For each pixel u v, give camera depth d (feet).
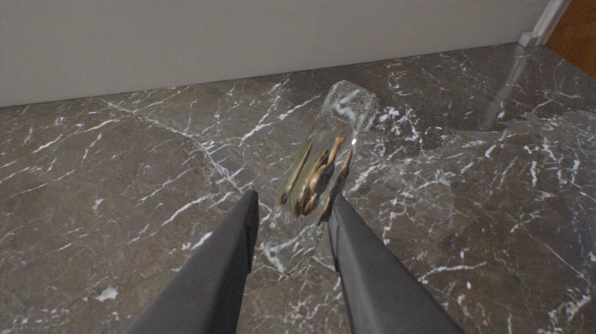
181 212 1.189
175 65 1.573
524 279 1.081
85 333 0.931
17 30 1.316
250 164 1.344
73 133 1.415
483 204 1.263
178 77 1.617
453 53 1.939
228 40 1.559
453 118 1.573
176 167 1.319
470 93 1.701
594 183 1.350
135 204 1.203
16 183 1.242
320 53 1.735
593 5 2.944
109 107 1.528
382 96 1.659
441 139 1.479
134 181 1.268
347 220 0.391
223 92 1.631
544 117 1.601
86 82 1.518
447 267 1.095
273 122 1.508
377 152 1.414
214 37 1.533
